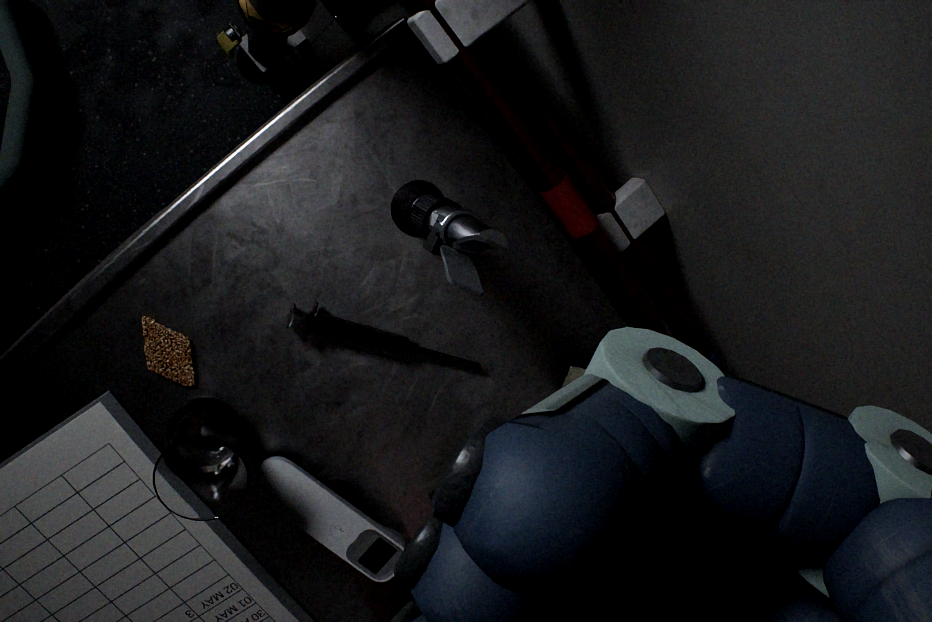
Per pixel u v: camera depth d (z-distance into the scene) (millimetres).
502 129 311
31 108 984
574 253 565
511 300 560
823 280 288
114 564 512
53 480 482
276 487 516
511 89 344
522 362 577
